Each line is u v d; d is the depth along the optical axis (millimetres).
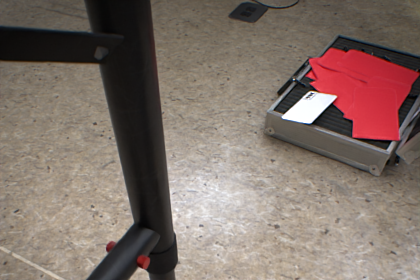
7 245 770
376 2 1315
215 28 1240
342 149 856
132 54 232
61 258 749
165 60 1140
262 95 1032
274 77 1078
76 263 742
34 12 1332
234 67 1111
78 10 1333
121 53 231
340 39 1075
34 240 775
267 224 785
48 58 218
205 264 734
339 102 905
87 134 958
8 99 1048
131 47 229
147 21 225
